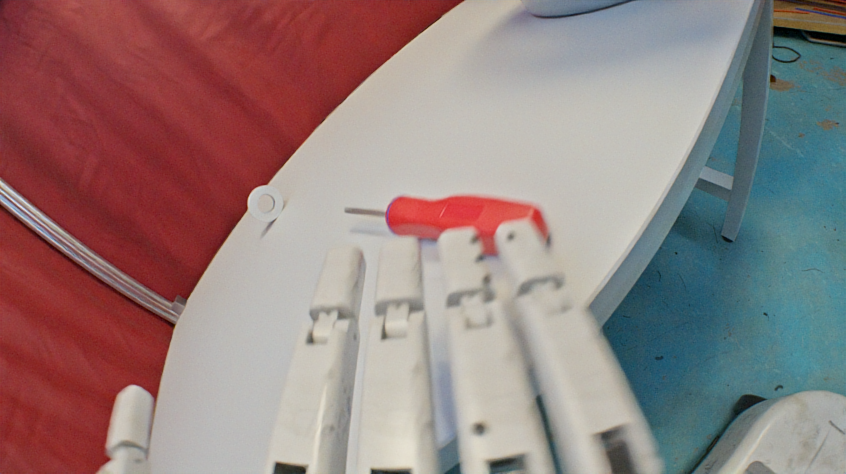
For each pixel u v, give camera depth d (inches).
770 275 18.52
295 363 2.51
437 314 5.70
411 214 6.56
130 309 21.95
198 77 20.07
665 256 28.83
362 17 24.08
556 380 2.07
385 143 12.57
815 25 16.86
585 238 4.63
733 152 27.10
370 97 20.42
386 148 12.14
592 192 5.00
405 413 2.02
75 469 7.54
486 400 2.02
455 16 23.08
